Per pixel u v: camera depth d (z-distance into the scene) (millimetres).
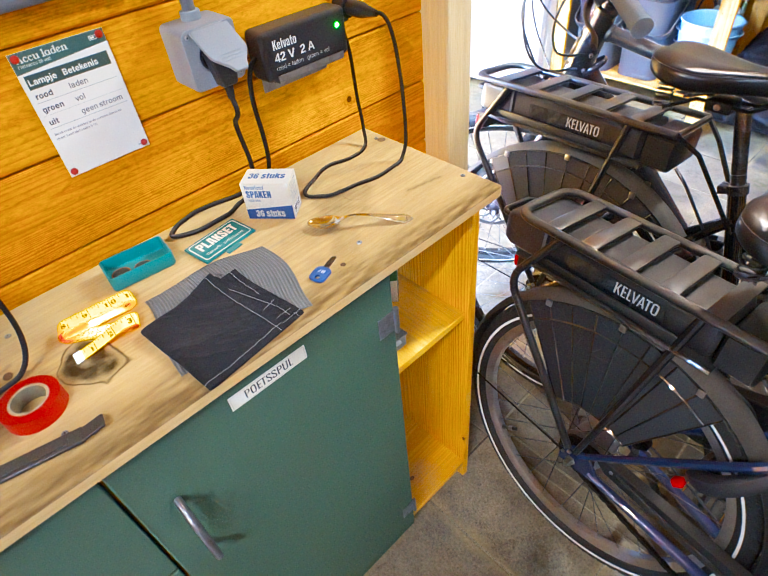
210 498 664
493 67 1255
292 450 745
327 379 726
